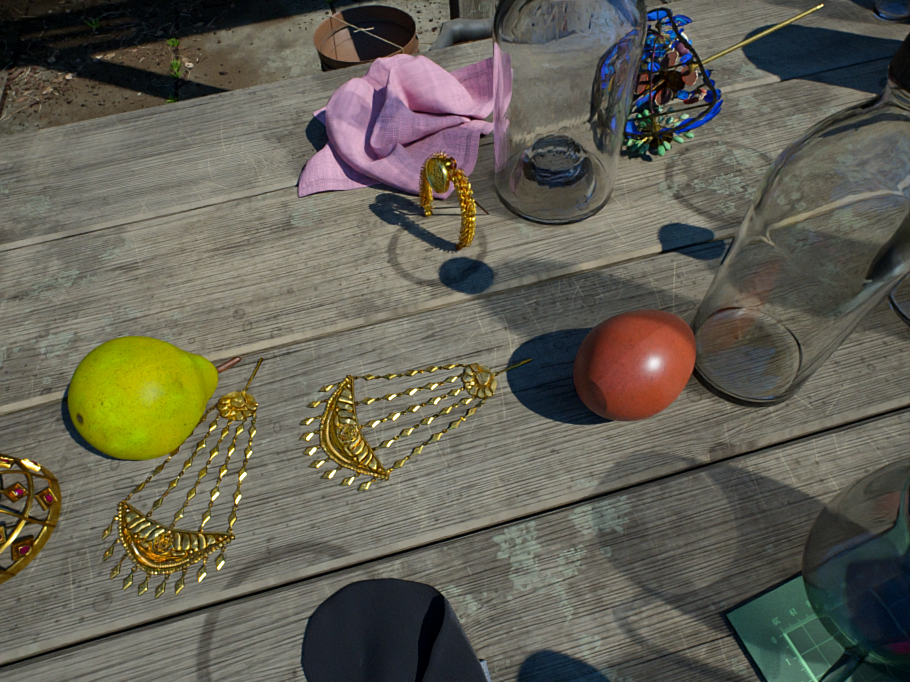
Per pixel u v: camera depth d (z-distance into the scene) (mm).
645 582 290
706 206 426
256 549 309
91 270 423
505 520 316
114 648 286
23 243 444
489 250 413
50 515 318
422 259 412
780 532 299
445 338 375
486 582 294
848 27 538
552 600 287
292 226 436
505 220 428
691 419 336
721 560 293
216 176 471
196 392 318
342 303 394
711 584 288
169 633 288
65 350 385
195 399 317
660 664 270
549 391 350
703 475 317
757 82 504
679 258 401
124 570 306
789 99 487
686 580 289
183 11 2151
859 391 340
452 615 275
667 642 275
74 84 1932
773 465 318
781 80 507
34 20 2167
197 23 2102
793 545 295
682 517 306
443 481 324
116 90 1901
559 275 402
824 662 265
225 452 340
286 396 358
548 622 282
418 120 455
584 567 295
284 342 383
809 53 520
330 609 288
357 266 411
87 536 317
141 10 2174
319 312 391
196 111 520
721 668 268
